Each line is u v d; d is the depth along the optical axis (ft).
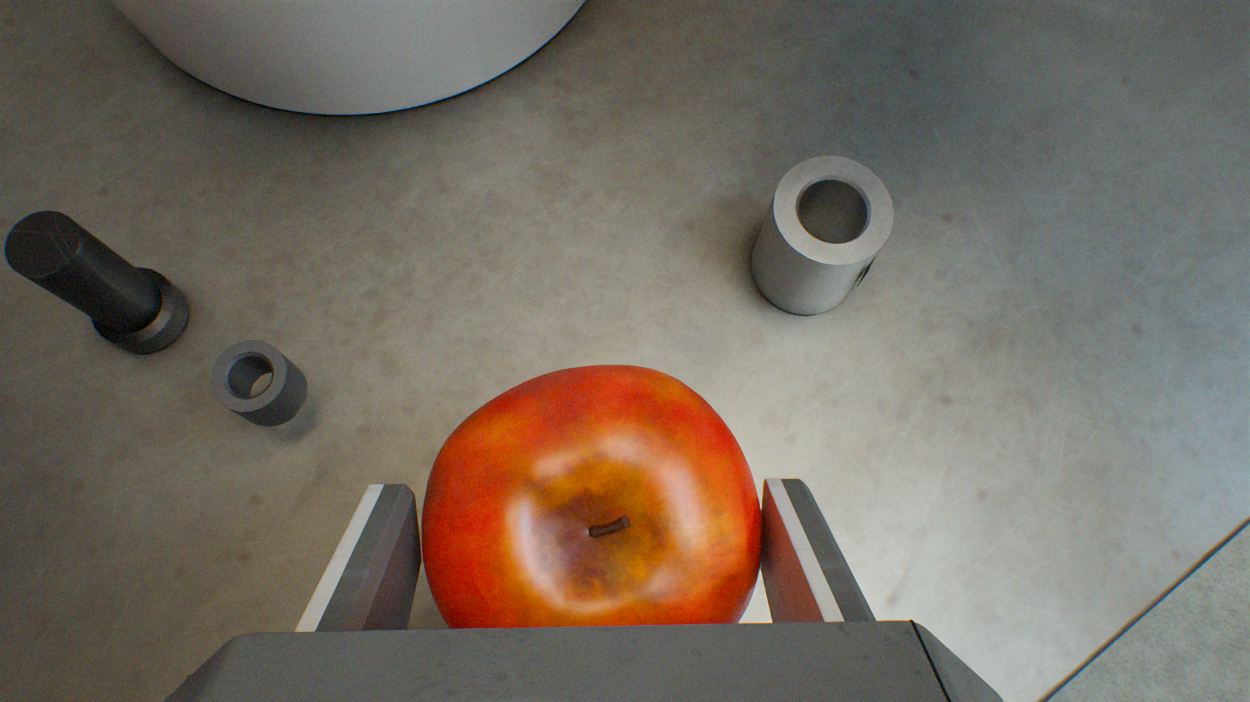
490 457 0.542
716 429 0.572
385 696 0.351
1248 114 1.143
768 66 1.151
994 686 0.929
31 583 0.942
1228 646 3.660
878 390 1.023
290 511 0.970
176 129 1.108
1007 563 0.967
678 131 1.120
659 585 0.527
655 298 1.052
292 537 0.962
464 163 1.101
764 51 1.158
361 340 1.030
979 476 0.996
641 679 0.360
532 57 1.149
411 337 1.032
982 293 1.062
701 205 1.090
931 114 1.134
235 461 0.985
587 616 0.523
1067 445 1.008
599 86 1.138
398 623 0.535
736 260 1.069
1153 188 1.108
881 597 0.954
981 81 1.150
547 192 1.091
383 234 1.070
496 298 1.048
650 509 0.535
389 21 0.941
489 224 1.077
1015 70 1.156
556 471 0.534
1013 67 1.158
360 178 1.092
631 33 1.162
